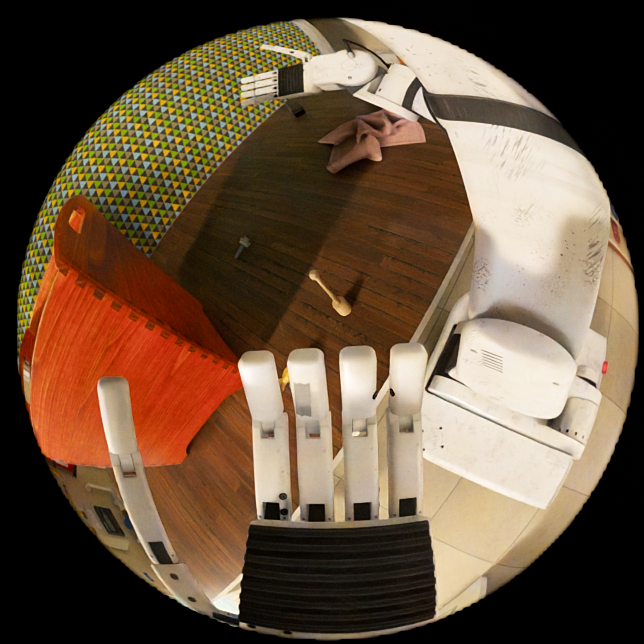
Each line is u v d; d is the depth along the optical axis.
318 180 0.592
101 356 0.248
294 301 0.498
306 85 0.398
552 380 0.179
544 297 0.159
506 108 0.071
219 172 0.817
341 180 0.564
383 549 0.088
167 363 0.330
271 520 0.106
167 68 0.439
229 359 0.435
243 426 0.454
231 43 0.525
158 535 0.082
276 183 0.651
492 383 0.288
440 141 0.502
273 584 0.077
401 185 0.497
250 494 0.406
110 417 0.085
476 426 0.662
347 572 0.082
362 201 0.519
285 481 0.121
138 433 0.353
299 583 0.078
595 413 0.510
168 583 0.063
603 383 0.758
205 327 0.469
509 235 0.156
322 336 0.453
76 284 0.187
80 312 0.204
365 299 0.445
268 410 0.123
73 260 0.181
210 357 0.383
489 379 0.280
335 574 0.081
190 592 0.064
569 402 0.598
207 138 0.754
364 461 0.120
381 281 0.445
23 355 0.266
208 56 0.522
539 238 0.138
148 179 0.681
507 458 0.595
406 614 0.058
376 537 0.095
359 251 0.481
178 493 0.460
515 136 0.088
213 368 0.401
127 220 0.692
